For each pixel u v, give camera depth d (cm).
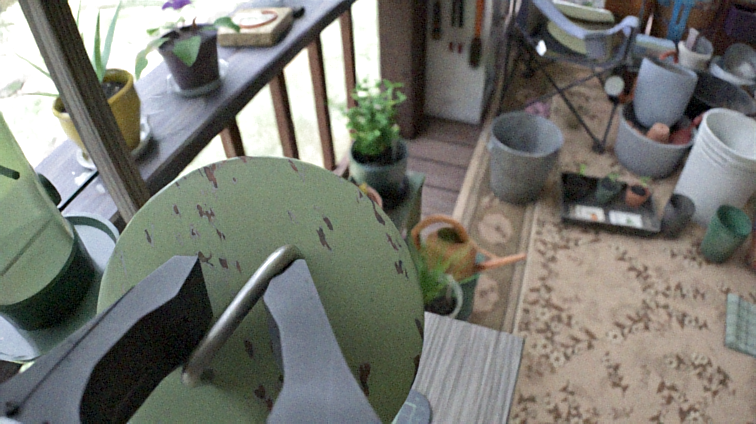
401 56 166.6
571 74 229.2
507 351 39.8
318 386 10.1
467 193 168.6
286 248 14.4
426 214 163.8
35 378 9.7
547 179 172.7
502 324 130.4
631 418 107.6
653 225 150.6
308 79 403.7
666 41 224.6
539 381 117.4
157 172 59.5
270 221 16.9
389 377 16.0
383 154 97.5
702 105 166.6
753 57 205.2
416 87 178.7
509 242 151.6
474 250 107.1
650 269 140.9
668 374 115.0
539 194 167.2
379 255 17.0
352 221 17.3
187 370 12.9
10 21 660.3
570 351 122.9
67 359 10.3
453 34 174.6
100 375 10.5
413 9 152.7
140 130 61.2
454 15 166.2
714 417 104.3
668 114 158.7
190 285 13.9
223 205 17.0
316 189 17.5
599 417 108.8
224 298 16.1
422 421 35.5
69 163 61.7
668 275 138.7
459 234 112.2
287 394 9.9
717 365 114.9
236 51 83.3
